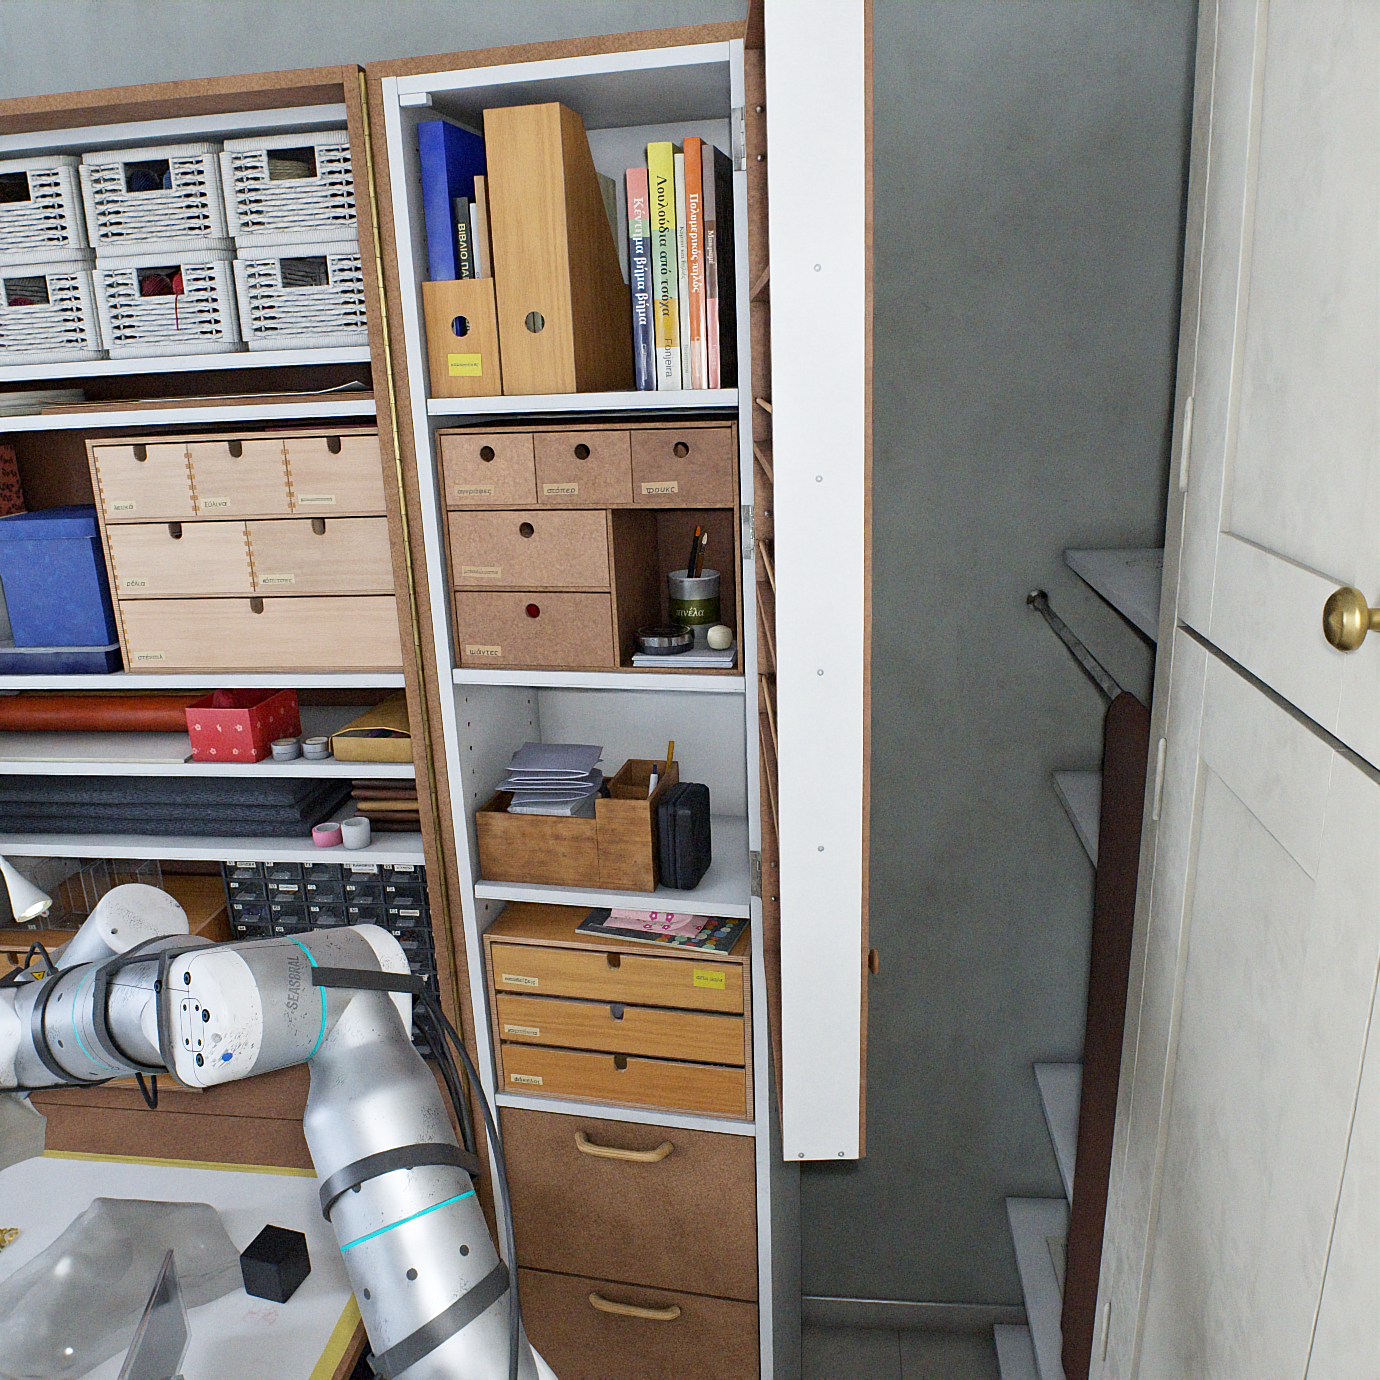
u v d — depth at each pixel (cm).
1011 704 181.0
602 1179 156.1
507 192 122.0
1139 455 168.1
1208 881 89.3
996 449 170.3
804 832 93.2
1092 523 171.7
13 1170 156.0
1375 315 60.9
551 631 135.0
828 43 76.8
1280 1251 71.7
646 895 142.1
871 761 186.4
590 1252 160.4
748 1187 150.9
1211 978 88.4
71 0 166.8
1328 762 65.7
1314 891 69.4
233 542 148.6
